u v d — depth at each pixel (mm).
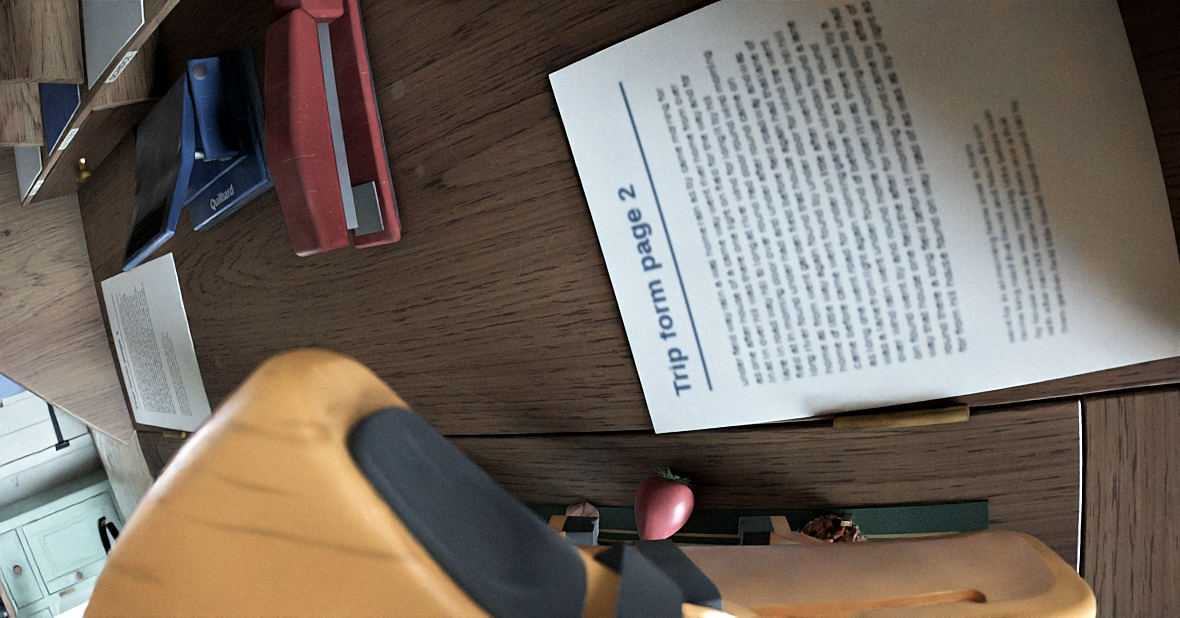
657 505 284
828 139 233
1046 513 212
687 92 259
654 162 274
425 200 350
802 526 273
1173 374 176
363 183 362
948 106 205
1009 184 199
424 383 383
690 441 296
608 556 88
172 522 74
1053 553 142
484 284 341
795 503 274
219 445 73
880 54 214
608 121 281
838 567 164
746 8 237
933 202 217
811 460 266
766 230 255
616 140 281
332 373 81
